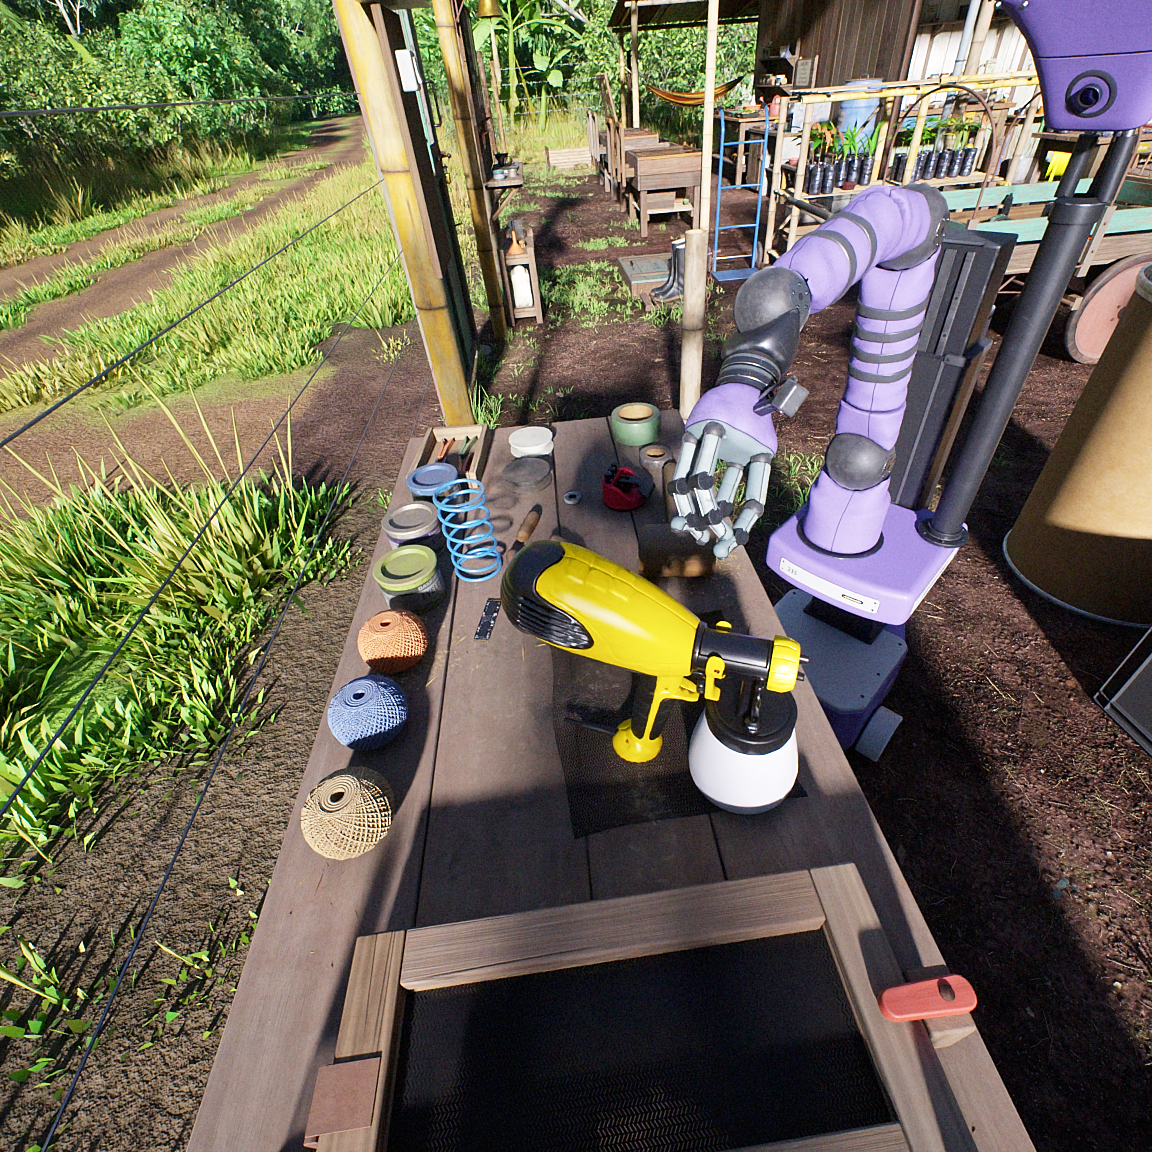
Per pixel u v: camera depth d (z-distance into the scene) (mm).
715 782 554
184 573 2144
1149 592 1652
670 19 11019
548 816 585
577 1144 380
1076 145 722
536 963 442
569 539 935
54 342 4834
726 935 449
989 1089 412
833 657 1407
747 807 555
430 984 443
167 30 17621
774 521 2249
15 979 1115
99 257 7631
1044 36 627
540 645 762
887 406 898
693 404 2513
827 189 4463
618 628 474
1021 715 1534
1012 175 4487
